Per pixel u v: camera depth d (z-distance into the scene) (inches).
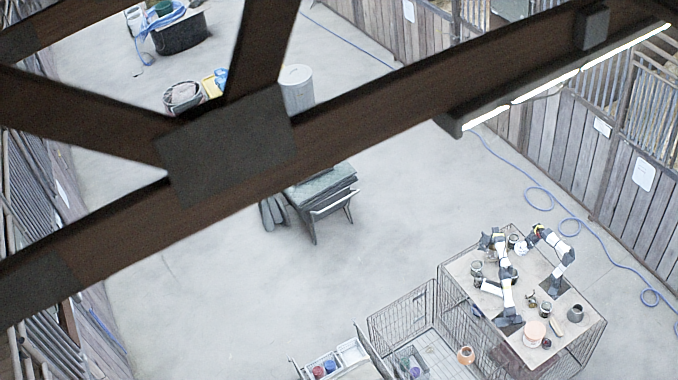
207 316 203.25
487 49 46.25
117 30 388.14
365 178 244.37
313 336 192.68
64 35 71.08
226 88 36.66
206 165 38.47
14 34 66.41
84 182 267.41
